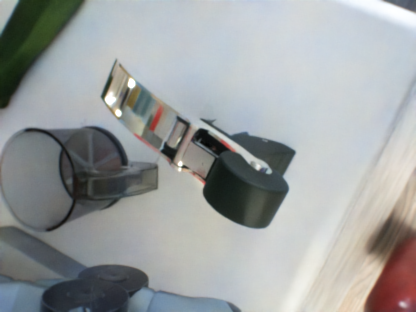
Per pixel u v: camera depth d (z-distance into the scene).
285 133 0.463
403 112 0.482
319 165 0.453
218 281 0.509
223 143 0.387
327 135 0.447
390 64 0.418
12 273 0.625
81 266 0.567
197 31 0.488
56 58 0.563
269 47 0.460
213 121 0.458
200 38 0.487
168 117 0.417
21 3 0.514
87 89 0.550
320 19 0.438
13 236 0.583
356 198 0.484
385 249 1.299
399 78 0.419
